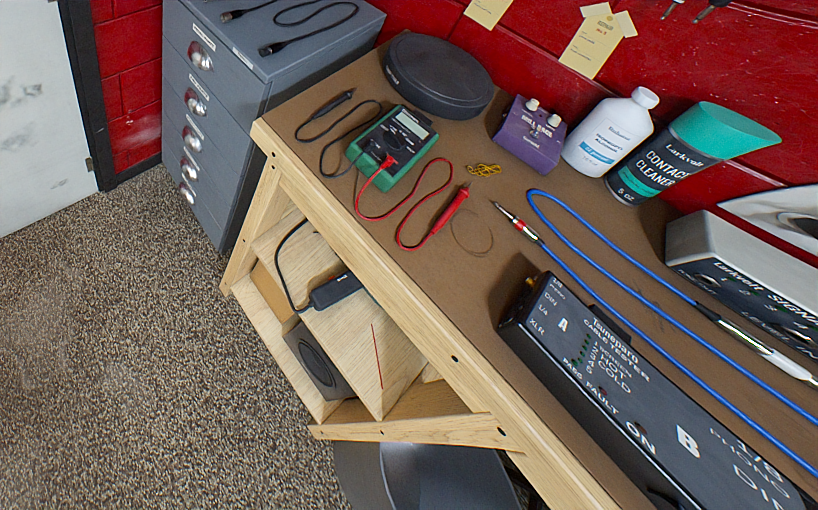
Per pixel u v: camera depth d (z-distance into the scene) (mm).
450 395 394
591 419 235
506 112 554
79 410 780
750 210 349
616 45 444
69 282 1049
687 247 332
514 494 479
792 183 328
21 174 1025
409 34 694
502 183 460
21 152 977
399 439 450
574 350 258
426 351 376
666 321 301
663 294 320
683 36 369
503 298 336
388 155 468
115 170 1287
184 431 754
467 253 384
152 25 999
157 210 1263
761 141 302
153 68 1099
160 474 678
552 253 364
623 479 227
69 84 944
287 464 692
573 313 283
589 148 445
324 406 717
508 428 262
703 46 354
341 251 487
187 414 785
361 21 763
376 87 625
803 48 303
